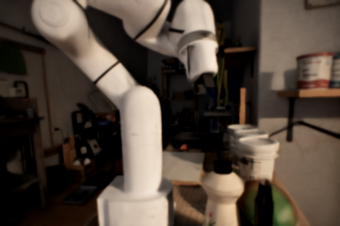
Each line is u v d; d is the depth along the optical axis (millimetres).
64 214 1682
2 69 1877
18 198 1980
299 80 763
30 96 2207
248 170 544
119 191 384
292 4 927
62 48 359
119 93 453
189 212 432
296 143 1001
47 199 1785
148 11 334
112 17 3758
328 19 896
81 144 2679
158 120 365
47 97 2343
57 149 2499
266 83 1004
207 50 333
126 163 366
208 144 919
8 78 1958
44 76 2311
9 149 1993
